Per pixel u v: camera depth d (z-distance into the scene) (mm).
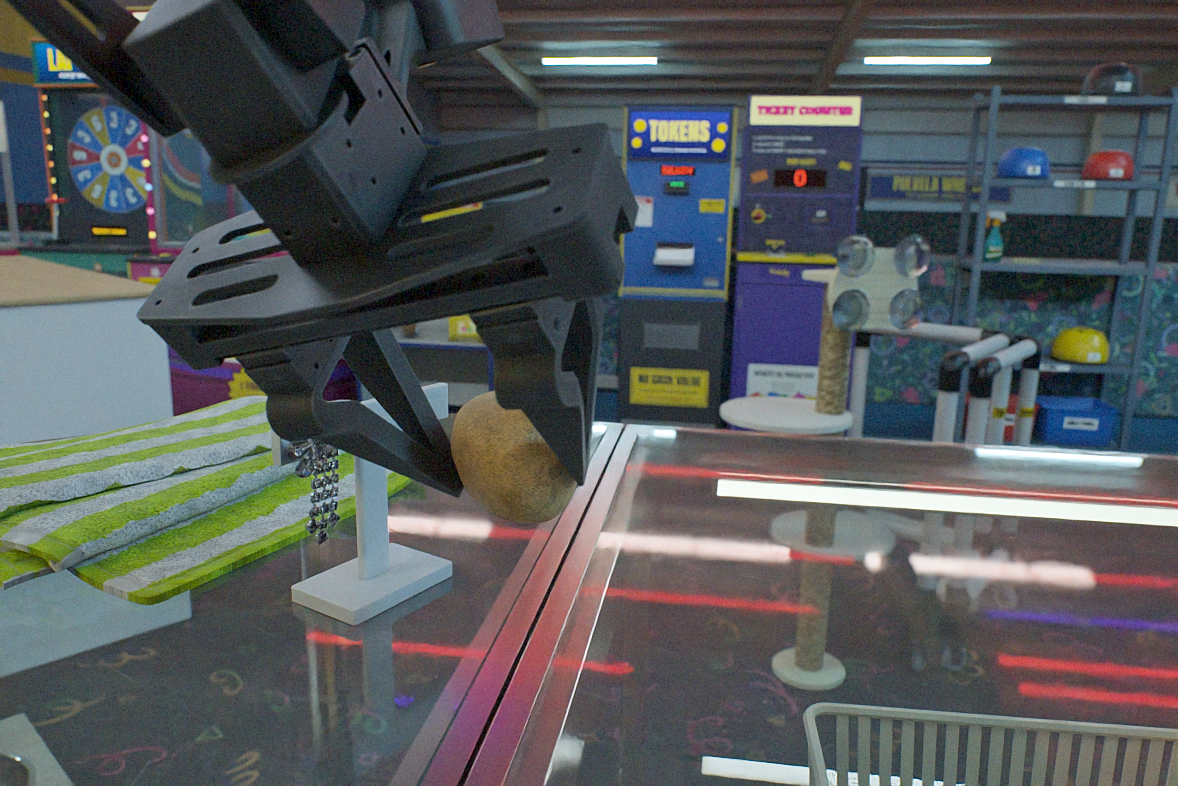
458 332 3982
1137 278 3927
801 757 1814
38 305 1967
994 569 2322
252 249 258
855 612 2465
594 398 286
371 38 236
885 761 459
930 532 2048
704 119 3563
